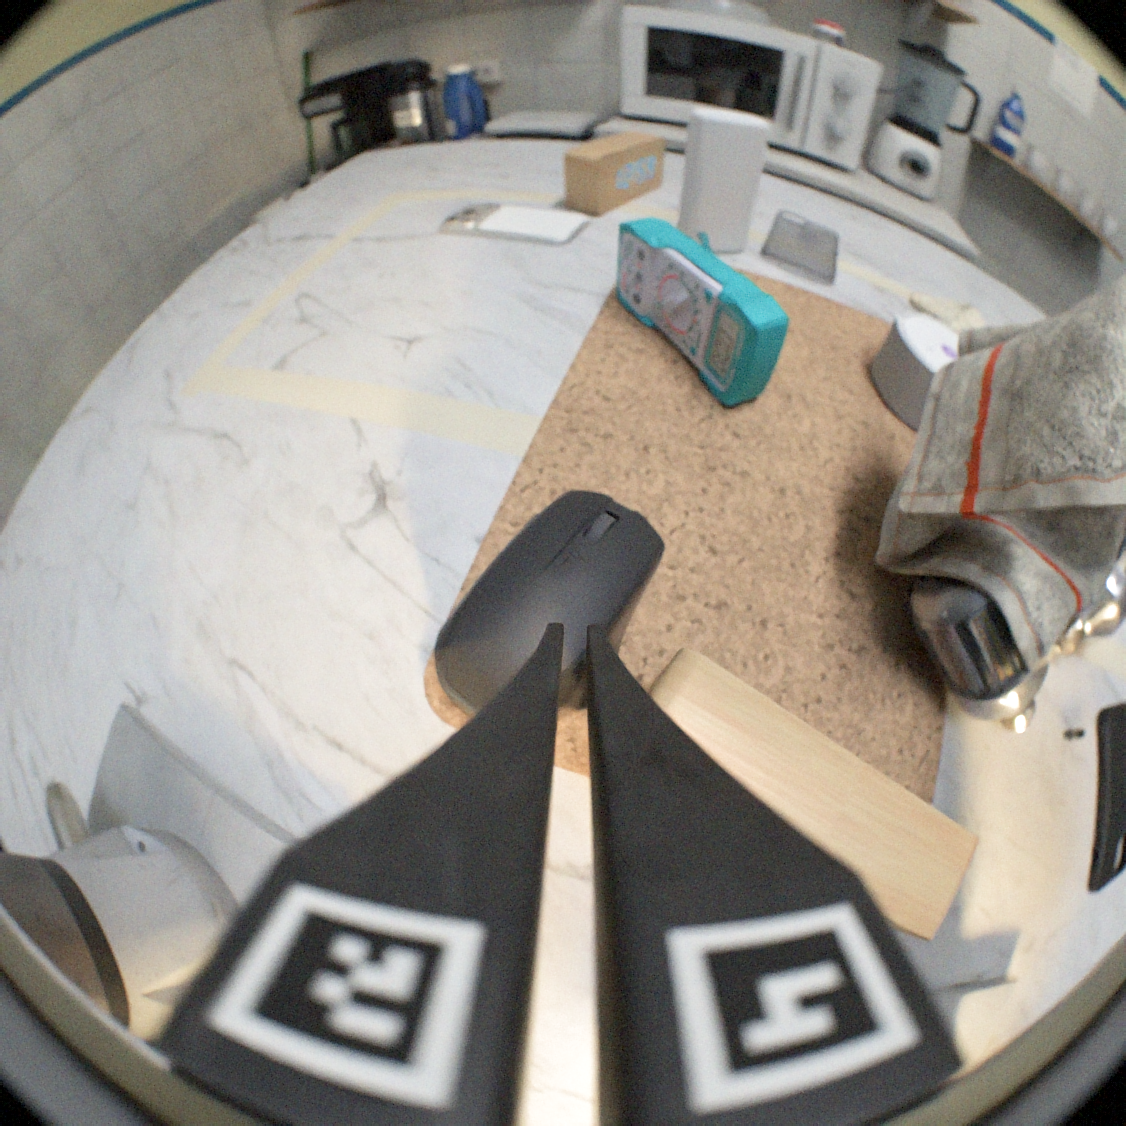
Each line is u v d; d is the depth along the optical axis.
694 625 0.224
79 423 0.350
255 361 0.341
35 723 0.202
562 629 0.105
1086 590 0.118
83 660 0.226
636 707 0.064
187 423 0.316
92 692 0.216
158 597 0.246
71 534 0.277
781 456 0.266
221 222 1.014
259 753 0.205
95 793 0.173
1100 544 0.113
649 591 0.232
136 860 0.126
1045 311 0.694
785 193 0.479
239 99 0.739
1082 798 0.148
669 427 0.276
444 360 0.317
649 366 0.301
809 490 0.255
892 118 0.449
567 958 0.162
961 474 0.141
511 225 0.396
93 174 0.475
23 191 0.285
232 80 0.655
